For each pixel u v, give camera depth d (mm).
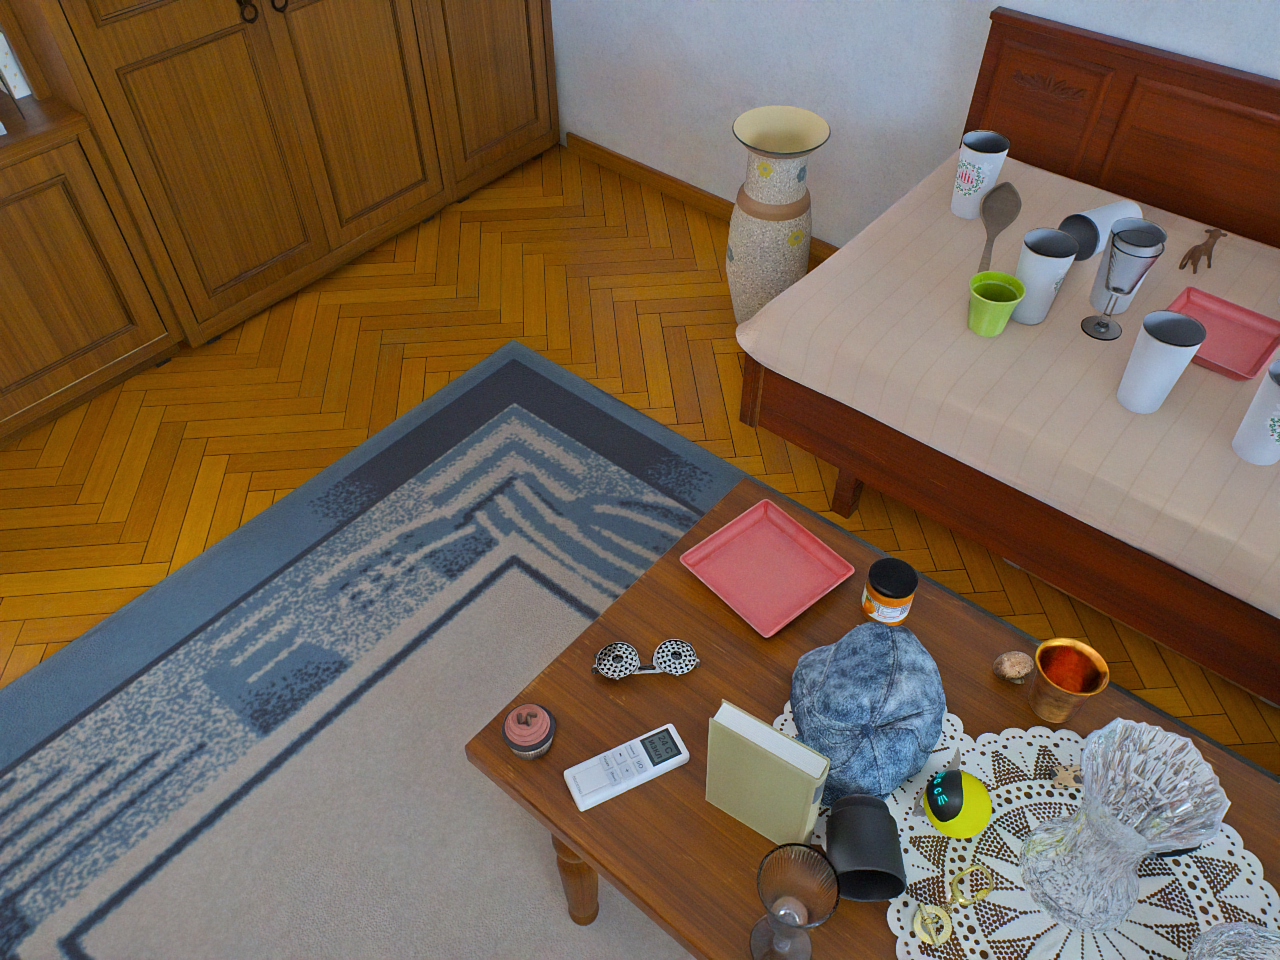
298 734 1779
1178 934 1094
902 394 1700
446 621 1943
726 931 1094
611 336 2553
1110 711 1277
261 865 1621
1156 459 1537
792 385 1901
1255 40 1836
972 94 2231
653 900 1116
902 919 1100
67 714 1811
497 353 2497
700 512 2133
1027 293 1719
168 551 2075
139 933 1553
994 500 1734
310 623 1941
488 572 2024
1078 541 1665
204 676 1862
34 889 1601
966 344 1729
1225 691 1842
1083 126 2063
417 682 1850
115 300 2272
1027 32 2032
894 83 2338
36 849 1644
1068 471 1569
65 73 1977
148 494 2184
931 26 2204
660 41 2718
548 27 2884
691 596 1401
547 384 2417
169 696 1834
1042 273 1678
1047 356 1707
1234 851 1153
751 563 1430
